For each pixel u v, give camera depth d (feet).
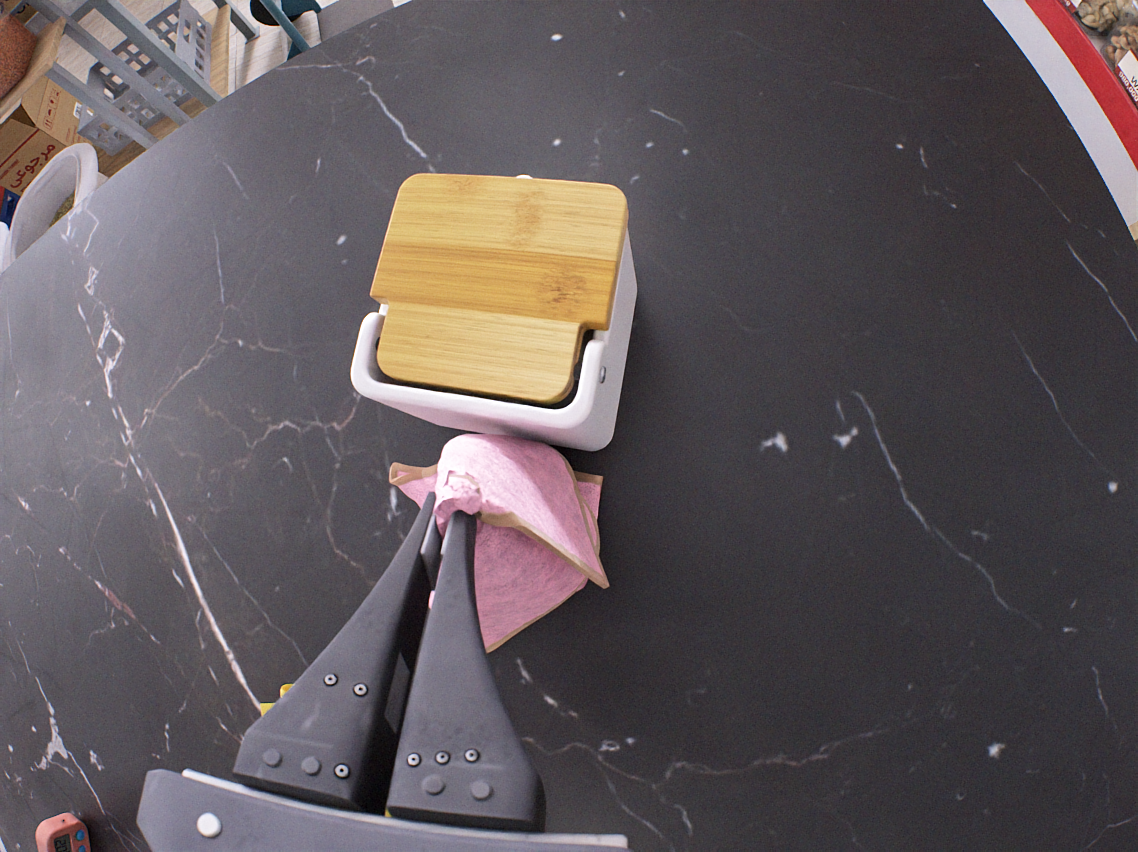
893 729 1.019
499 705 0.454
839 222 1.177
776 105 1.234
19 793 1.320
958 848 0.939
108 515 1.358
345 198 1.360
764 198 1.208
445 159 1.332
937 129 1.169
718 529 1.133
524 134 1.311
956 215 1.138
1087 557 0.991
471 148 1.326
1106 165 1.729
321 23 5.220
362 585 1.221
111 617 1.318
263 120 1.451
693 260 1.212
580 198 0.893
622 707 1.111
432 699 0.454
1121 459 1.002
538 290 0.881
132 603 1.311
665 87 1.278
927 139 1.170
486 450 0.812
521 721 1.134
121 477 1.365
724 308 1.189
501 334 0.880
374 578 1.219
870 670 1.047
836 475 1.112
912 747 1.005
